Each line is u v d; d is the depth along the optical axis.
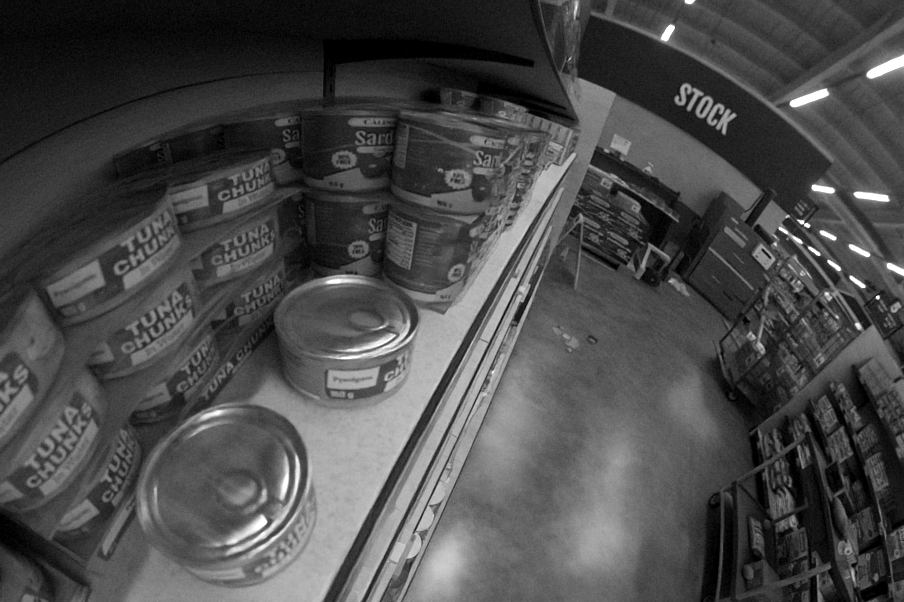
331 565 0.194
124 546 0.193
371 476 0.205
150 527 0.156
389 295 0.189
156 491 0.160
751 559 1.242
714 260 1.555
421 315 0.234
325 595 0.193
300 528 0.171
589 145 0.564
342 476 0.205
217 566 0.151
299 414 0.212
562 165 0.463
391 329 0.181
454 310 0.237
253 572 0.172
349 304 0.186
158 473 0.161
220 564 0.150
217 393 0.211
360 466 0.206
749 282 1.355
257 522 0.157
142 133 0.096
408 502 0.570
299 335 0.180
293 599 0.190
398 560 0.575
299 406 0.213
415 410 0.215
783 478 1.326
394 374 0.198
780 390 1.370
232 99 0.111
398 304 0.188
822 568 0.648
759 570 1.144
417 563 1.283
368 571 0.545
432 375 0.222
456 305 0.239
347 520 0.199
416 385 0.219
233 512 0.158
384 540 0.555
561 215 1.250
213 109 0.116
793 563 1.194
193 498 0.159
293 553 0.183
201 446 0.164
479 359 0.639
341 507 0.201
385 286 0.190
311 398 0.211
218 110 0.123
